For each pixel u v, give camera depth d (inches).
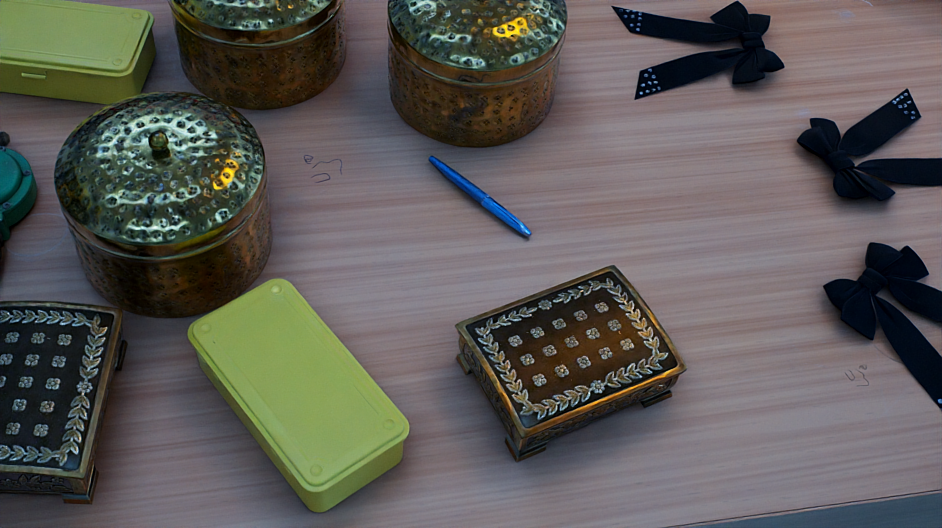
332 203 47.59
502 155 49.71
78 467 37.73
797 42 55.11
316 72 50.04
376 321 44.28
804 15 56.30
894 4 57.19
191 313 43.67
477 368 41.54
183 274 41.80
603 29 54.85
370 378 40.49
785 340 44.88
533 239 47.09
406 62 47.76
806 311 45.76
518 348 41.20
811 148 50.15
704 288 46.13
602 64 53.42
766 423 42.63
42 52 48.69
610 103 51.96
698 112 51.95
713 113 51.97
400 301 44.89
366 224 47.04
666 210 48.43
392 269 45.78
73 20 49.96
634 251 47.03
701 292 46.01
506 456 41.20
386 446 38.96
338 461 38.32
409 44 46.85
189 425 41.18
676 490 40.80
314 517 39.40
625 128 51.09
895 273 46.63
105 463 40.12
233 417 41.47
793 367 44.16
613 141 50.59
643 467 41.26
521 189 48.64
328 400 39.66
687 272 46.56
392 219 47.27
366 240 46.56
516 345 41.26
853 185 49.02
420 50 46.62
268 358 40.51
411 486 40.29
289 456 38.33
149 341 43.15
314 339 41.08
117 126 42.25
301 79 49.71
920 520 43.11
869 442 42.41
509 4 47.46
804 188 49.62
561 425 40.46
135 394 41.79
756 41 53.96
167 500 39.45
